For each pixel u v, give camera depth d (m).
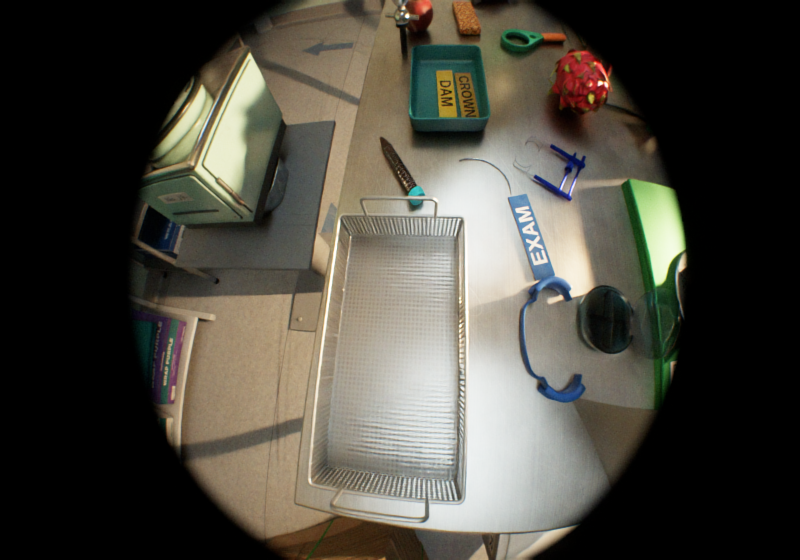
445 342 0.282
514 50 0.412
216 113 0.327
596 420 0.219
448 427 0.261
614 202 0.318
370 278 0.310
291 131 0.605
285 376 1.142
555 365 0.269
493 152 0.351
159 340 0.984
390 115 0.384
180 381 1.046
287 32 1.947
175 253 1.056
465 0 0.478
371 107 0.392
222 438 1.076
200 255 0.527
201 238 0.540
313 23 1.946
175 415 1.002
